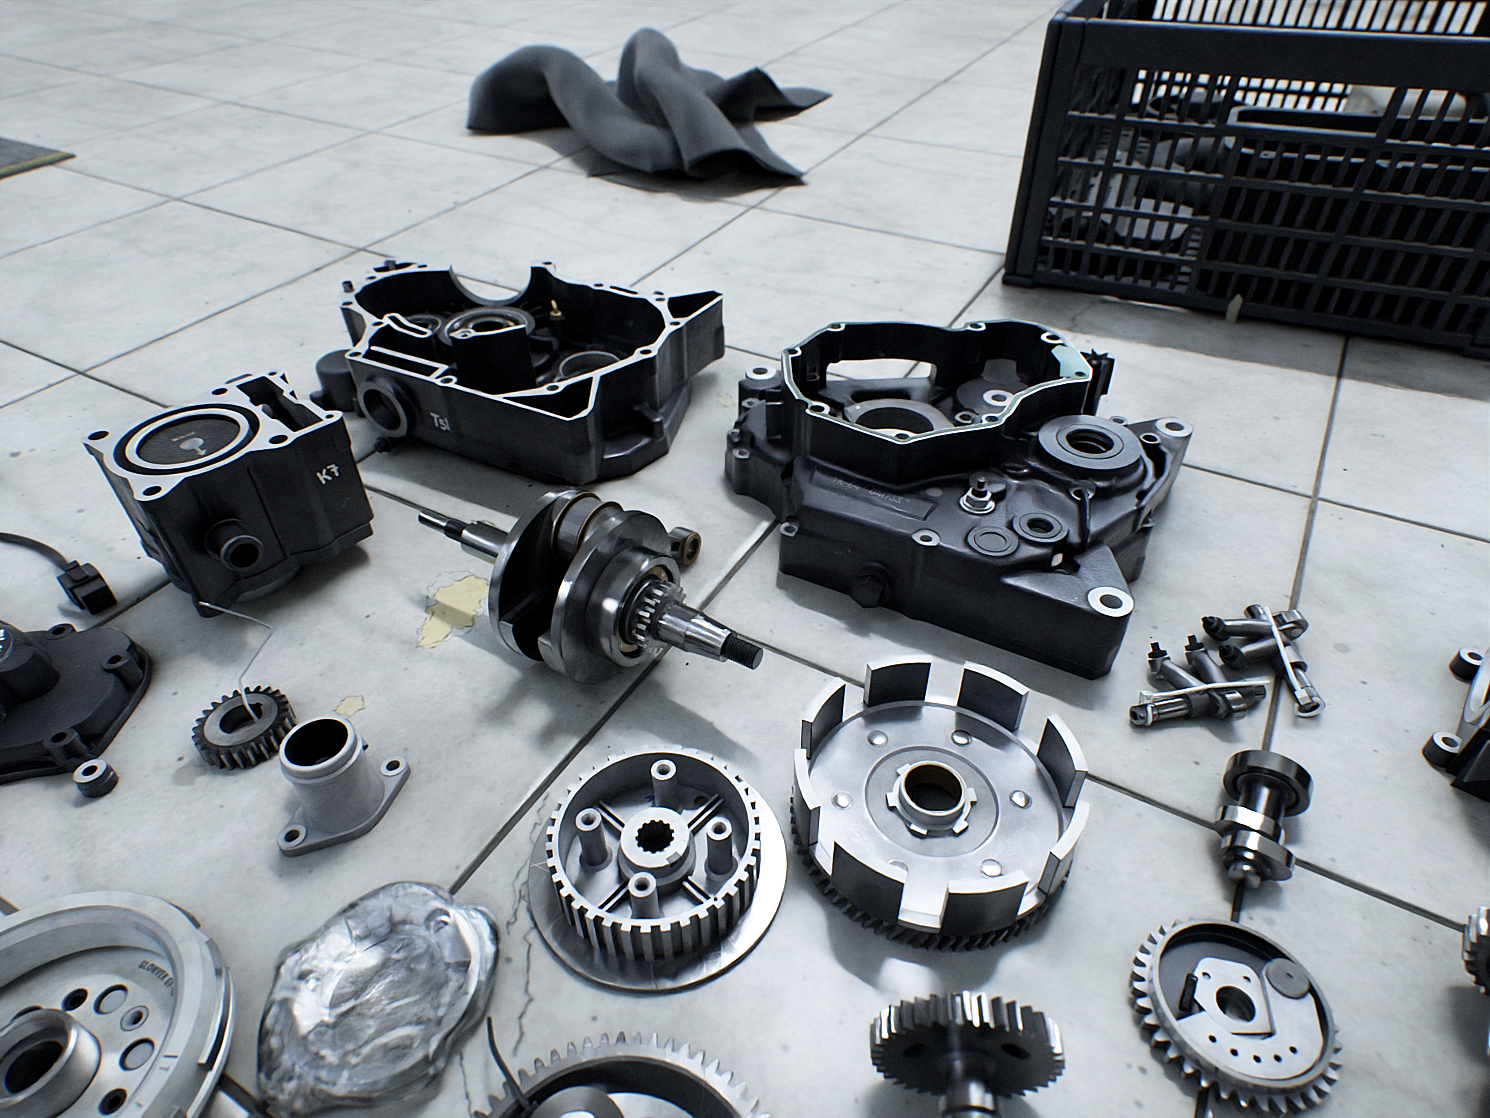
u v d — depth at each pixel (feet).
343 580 1.888
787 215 3.391
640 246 3.194
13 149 4.001
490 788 1.494
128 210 3.502
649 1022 1.212
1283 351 2.545
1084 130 3.530
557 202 3.529
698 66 5.083
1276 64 2.291
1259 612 1.727
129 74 5.042
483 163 3.888
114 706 1.596
